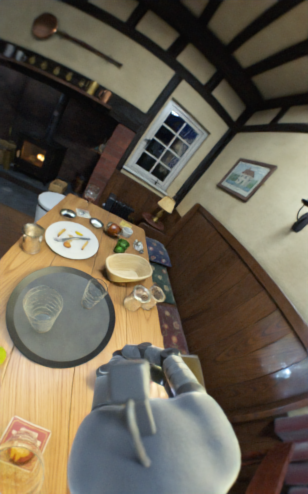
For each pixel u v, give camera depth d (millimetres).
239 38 561
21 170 1601
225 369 643
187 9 473
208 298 984
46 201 894
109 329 437
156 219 1981
